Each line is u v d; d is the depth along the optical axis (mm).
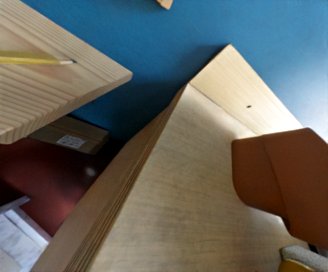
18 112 81
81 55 144
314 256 83
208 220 64
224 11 99
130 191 50
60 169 612
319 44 102
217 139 123
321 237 53
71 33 156
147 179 56
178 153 78
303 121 189
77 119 577
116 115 387
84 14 130
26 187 517
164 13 111
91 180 663
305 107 164
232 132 161
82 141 493
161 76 183
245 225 79
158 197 55
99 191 197
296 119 190
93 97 137
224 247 61
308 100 153
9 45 101
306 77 129
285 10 90
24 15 126
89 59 148
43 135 430
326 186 56
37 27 128
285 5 88
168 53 146
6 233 367
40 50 115
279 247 88
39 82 99
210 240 59
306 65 119
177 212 57
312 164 66
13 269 333
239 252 65
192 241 53
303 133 84
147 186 55
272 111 170
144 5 109
